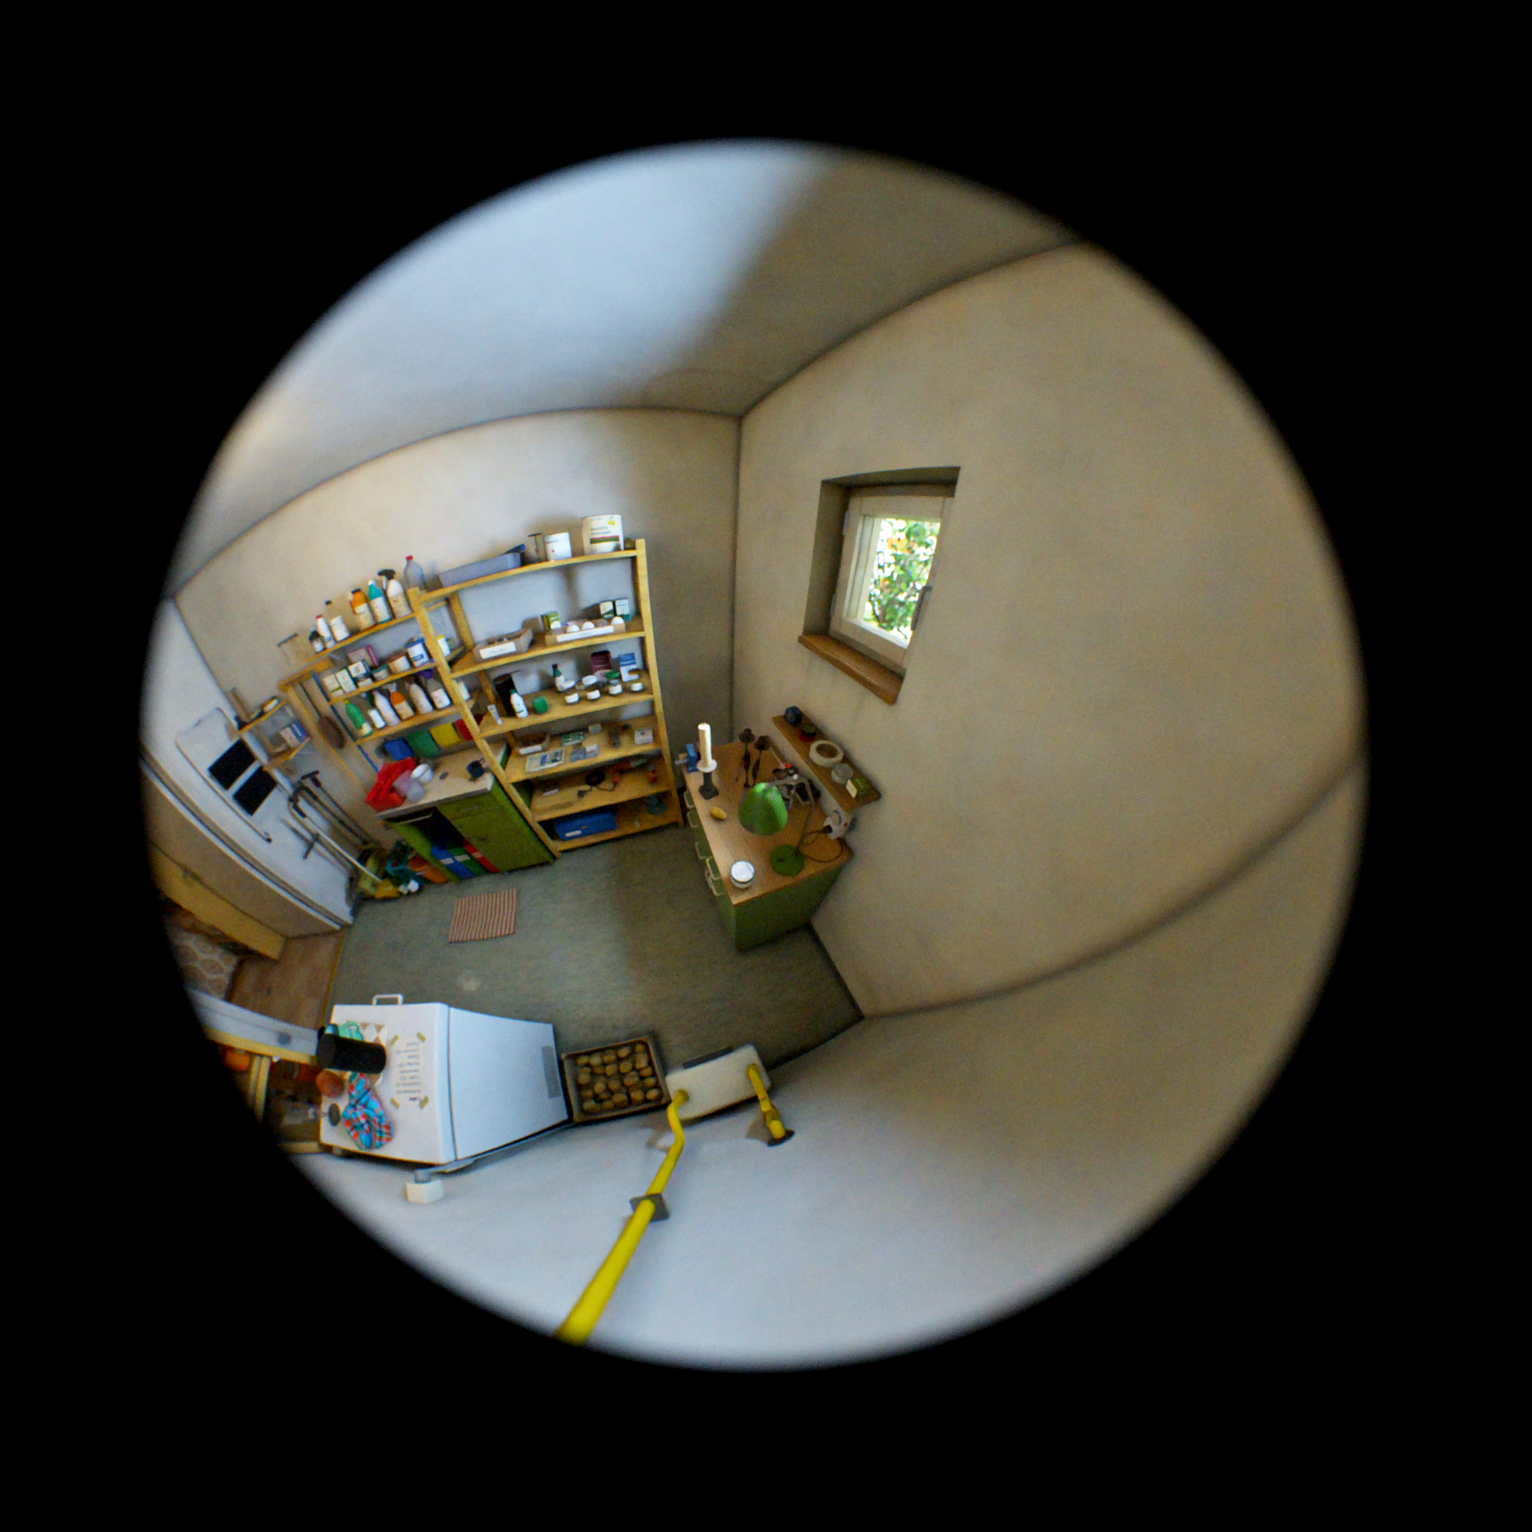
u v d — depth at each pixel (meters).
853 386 0.431
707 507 1.189
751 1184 0.205
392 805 0.932
